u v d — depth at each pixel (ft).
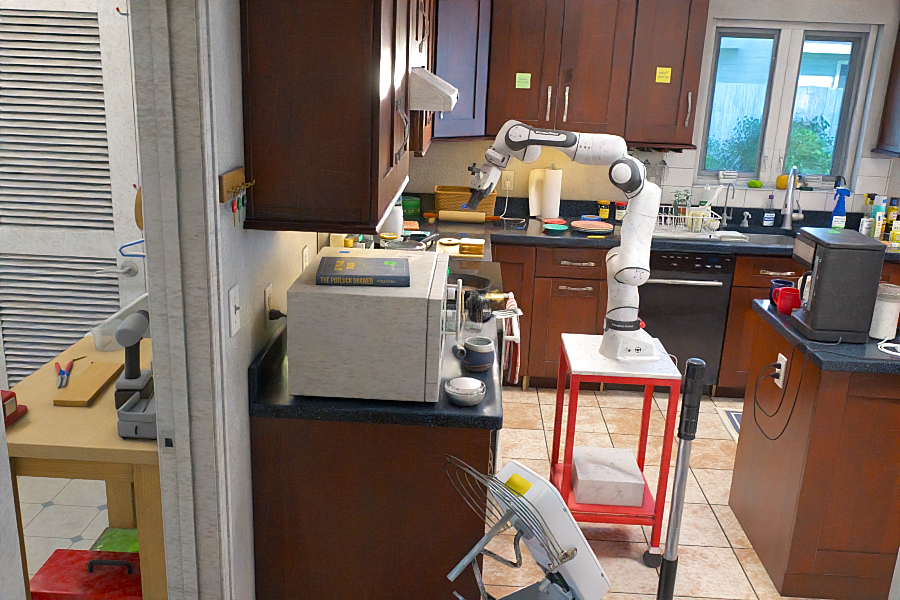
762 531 10.236
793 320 9.634
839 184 15.887
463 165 16.097
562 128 14.774
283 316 7.487
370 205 6.599
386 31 6.807
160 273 5.673
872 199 15.699
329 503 7.231
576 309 14.704
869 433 8.959
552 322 14.792
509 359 11.726
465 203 15.290
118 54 9.964
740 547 10.542
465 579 7.393
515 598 6.706
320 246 9.841
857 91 15.699
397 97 7.694
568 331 14.827
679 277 14.455
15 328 11.108
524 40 14.406
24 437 6.446
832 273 8.914
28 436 6.465
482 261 12.276
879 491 9.150
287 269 8.219
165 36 5.189
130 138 10.246
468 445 7.016
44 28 9.963
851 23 15.255
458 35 13.893
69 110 10.213
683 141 14.750
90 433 6.558
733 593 9.604
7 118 10.249
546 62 14.464
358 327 6.852
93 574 7.417
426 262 7.922
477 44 14.214
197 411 5.959
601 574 6.444
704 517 11.215
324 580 7.457
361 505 7.223
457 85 14.143
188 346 5.818
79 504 10.909
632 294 9.640
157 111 5.324
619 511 9.894
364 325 6.845
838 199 15.959
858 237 9.155
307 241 9.163
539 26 14.330
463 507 7.187
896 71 15.075
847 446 9.013
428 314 6.798
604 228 14.486
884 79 15.321
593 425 13.950
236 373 6.554
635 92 14.545
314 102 6.337
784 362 9.754
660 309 14.634
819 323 9.078
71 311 10.999
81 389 7.236
